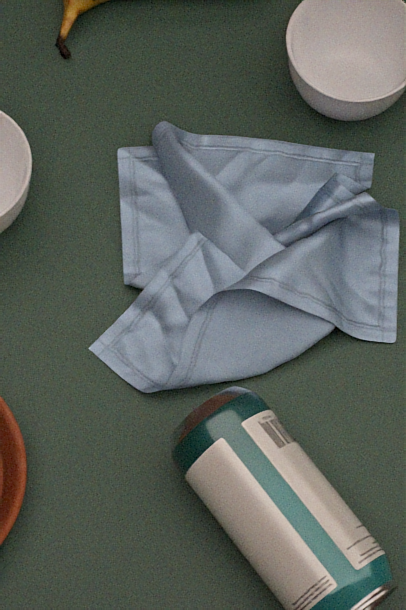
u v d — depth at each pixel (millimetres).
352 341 1013
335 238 1011
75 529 967
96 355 1006
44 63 1081
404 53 1050
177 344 1009
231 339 996
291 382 1003
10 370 1002
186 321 1010
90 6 1077
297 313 995
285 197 1047
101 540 965
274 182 1051
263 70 1082
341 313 1005
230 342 996
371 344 1013
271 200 1046
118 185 1050
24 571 957
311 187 1050
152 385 997
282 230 1022
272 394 1000
